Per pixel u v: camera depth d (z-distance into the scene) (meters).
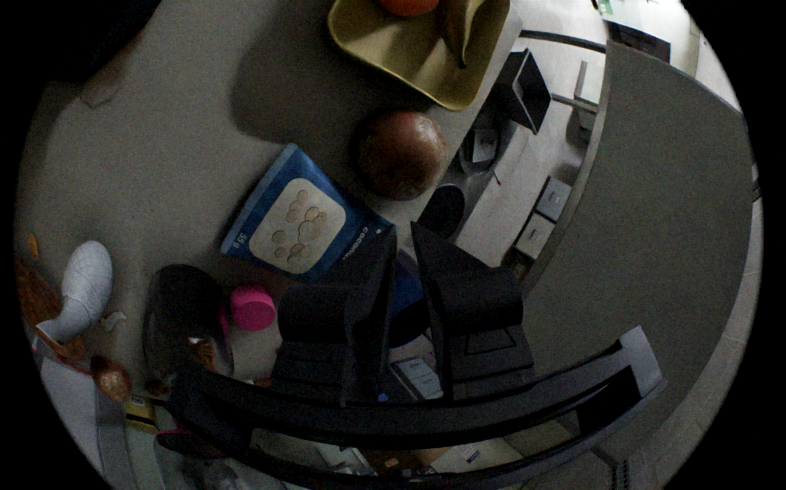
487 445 2.084
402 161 0.211
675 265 0.217
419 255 0.099
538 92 0.955
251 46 0.128
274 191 0.193
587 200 0.444
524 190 2.119
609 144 0.394
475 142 0.977
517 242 2.511
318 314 0.057
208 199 0.178
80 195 0.065
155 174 0.131
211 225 0.190
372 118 0.212
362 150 0.214
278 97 0.171
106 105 0.056
